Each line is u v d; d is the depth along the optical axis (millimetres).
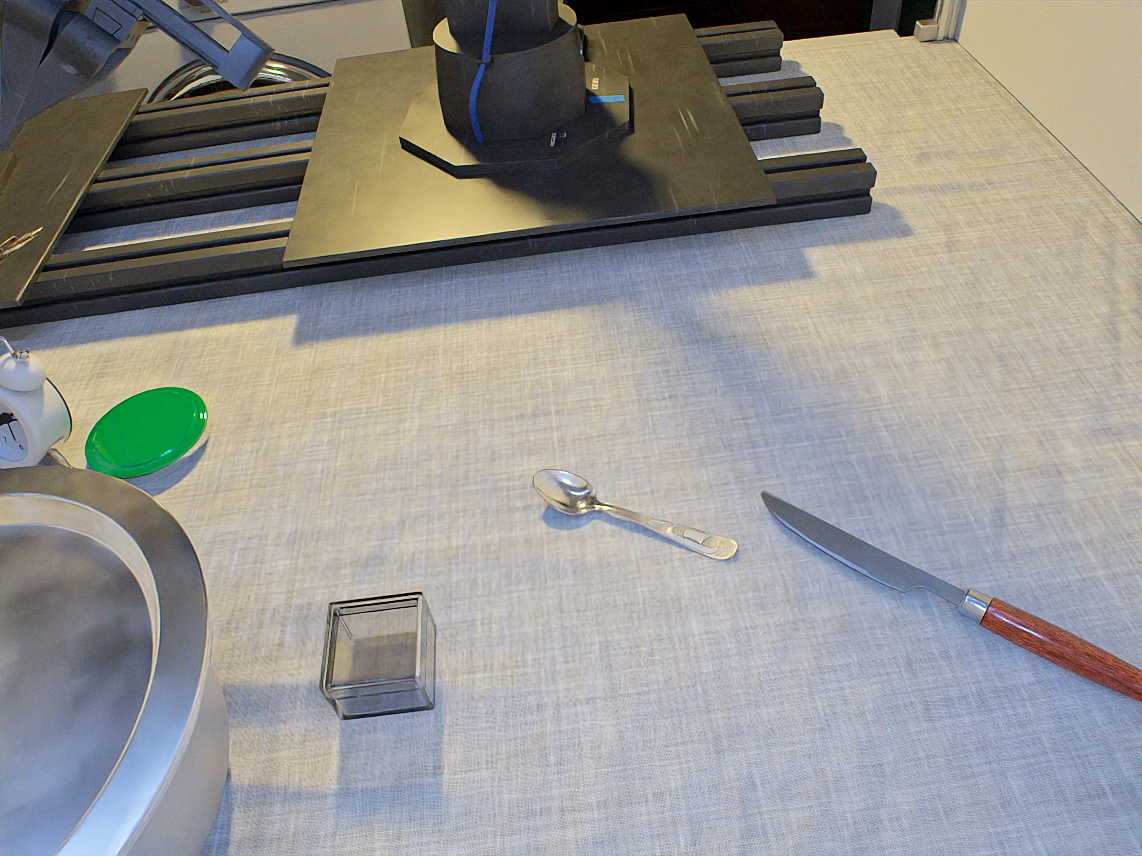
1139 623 426
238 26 380
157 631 345
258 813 400
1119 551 456
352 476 546
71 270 673
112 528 389
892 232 675
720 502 505
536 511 513
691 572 473
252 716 436
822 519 490
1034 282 618
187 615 350
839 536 470
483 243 686
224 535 521
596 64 832
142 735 313
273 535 518
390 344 634
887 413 542
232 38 1343
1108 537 463
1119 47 650
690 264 669
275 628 472
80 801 311
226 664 458
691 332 613
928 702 409
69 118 868
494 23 696
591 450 543
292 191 784
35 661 355
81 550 396
